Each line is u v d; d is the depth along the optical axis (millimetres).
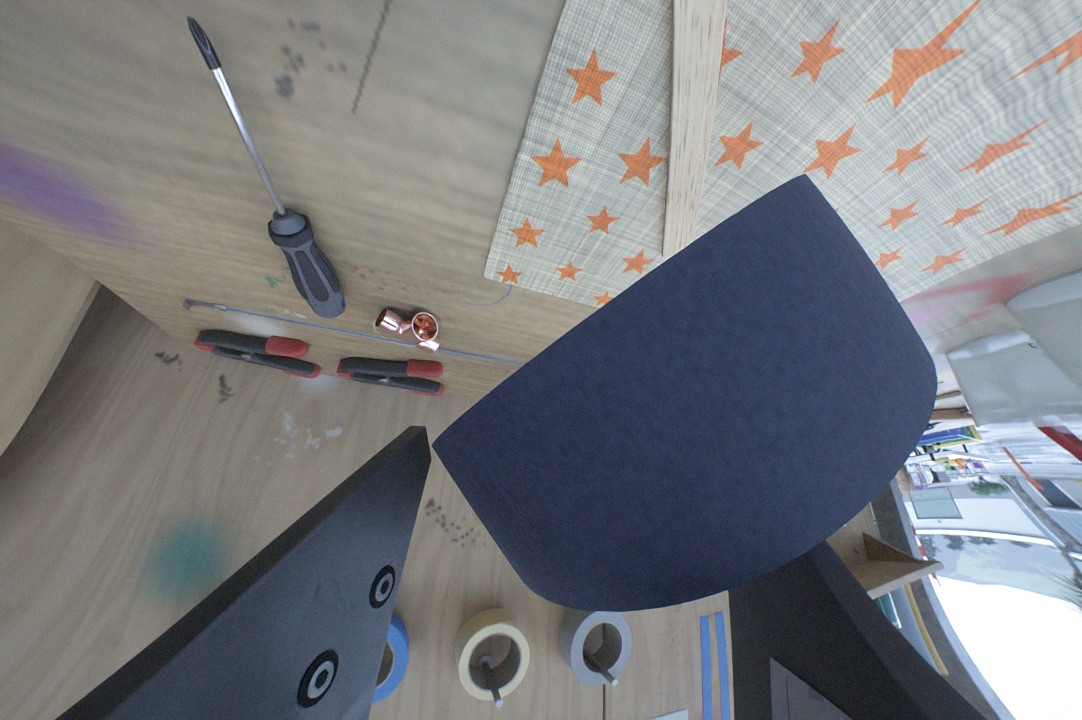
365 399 489
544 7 102
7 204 178
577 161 160
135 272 246
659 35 106
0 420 270
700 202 177
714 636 514
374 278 258
